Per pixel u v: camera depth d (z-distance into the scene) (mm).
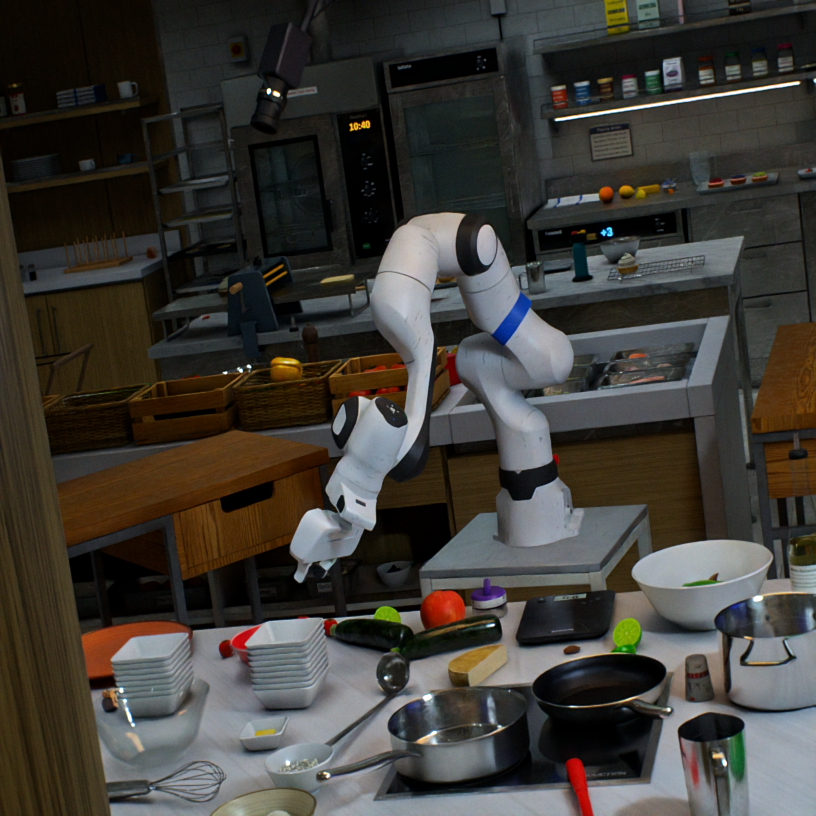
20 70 10637
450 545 3897
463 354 3801
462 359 3801
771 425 4353
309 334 5872
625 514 3903
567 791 2706
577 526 3840
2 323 1284
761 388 4632
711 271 7137
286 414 5447
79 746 1344
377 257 9653
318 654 3226
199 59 10387
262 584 5680
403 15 10084
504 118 9343
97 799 1368
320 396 5413
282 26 3384
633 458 5218
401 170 9513
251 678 3209
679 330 5966
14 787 1278
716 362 5345
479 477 5330
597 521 3888
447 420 5287
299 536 3264
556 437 5296
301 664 3173
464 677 3153
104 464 5552
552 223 9384
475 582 3725
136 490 4692
